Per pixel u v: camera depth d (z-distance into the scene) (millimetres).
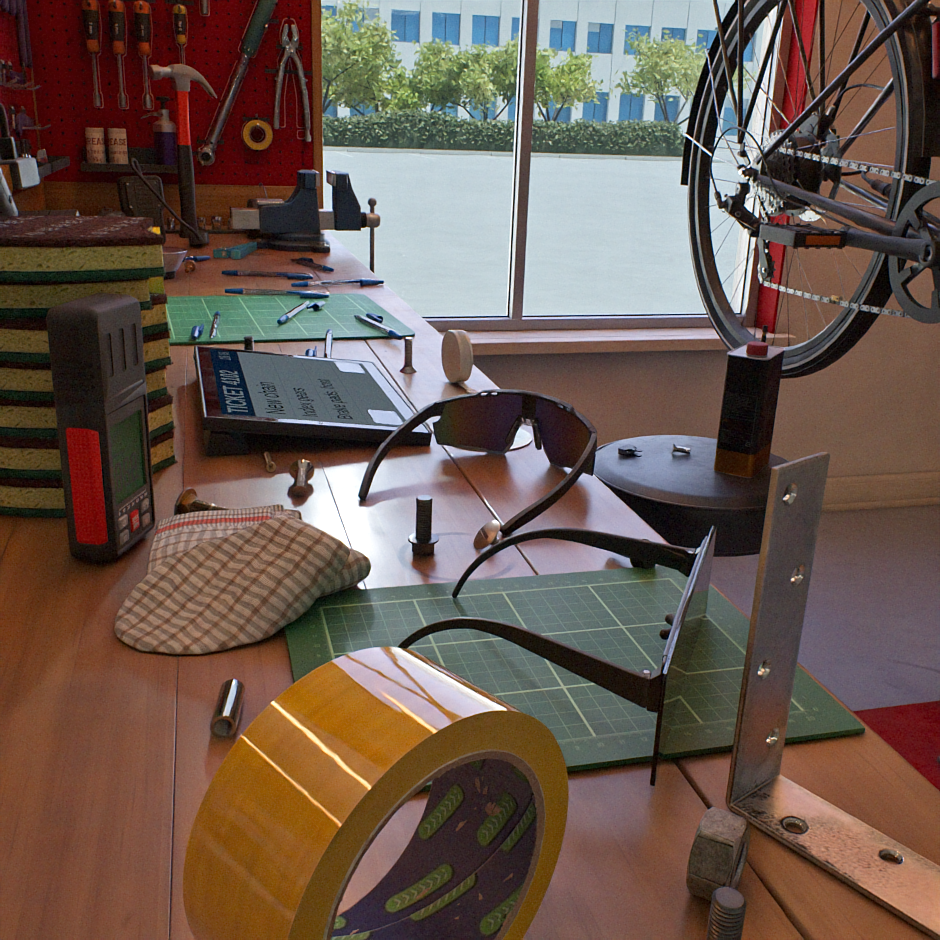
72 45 2113
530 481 741
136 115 2186
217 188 2272
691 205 2053
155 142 2164
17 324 604
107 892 339
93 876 345
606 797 396
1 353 609
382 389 928
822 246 1426
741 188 1727
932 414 3174
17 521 636
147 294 646
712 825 341
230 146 2254
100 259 596
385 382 959
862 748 434
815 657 2281
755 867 362
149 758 409
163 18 2139
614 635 515
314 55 2233
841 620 2459
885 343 3045
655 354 2863
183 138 1997
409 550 615
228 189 2278
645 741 427
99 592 547
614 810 389
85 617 520
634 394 2887
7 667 471
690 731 436
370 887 345
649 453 1698
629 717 444
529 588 563
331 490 708
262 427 770
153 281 1238
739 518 1508
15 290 606
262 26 2156
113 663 478
